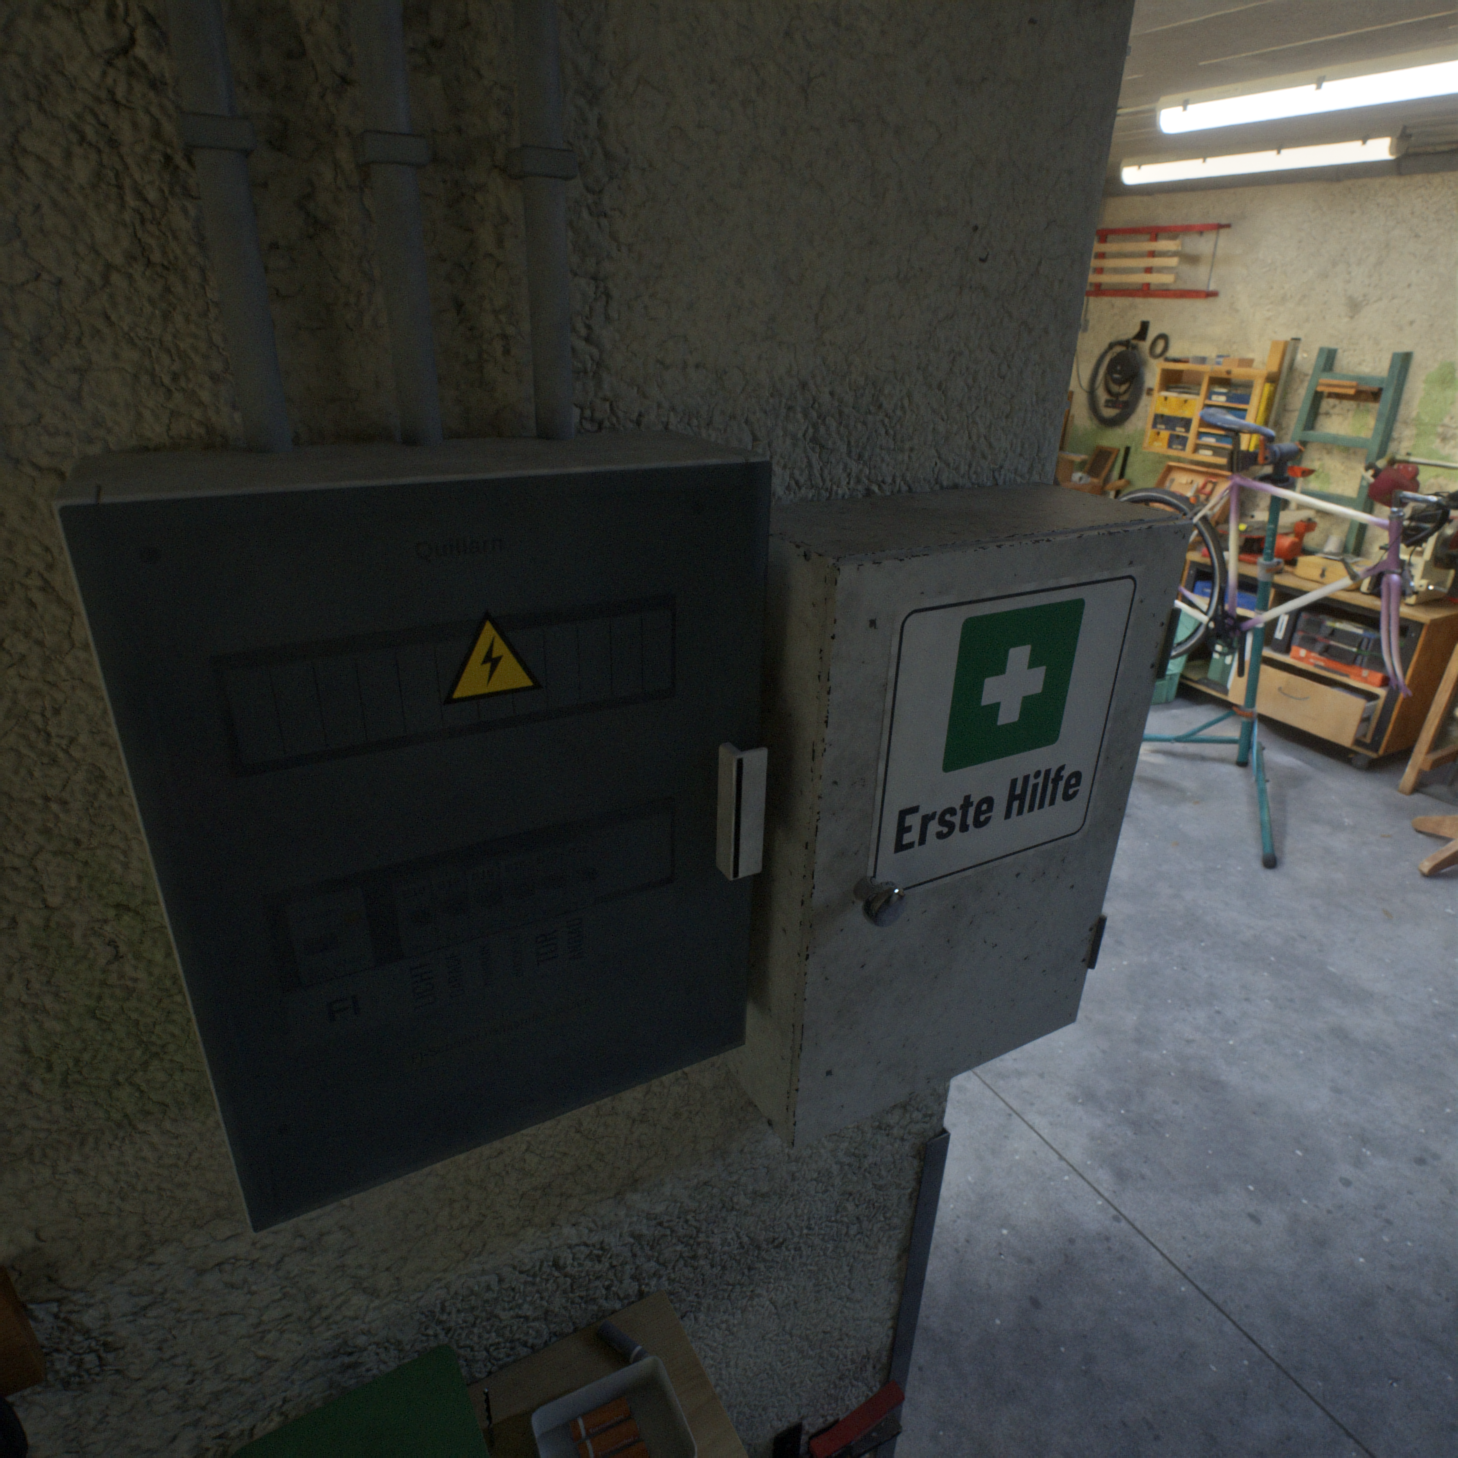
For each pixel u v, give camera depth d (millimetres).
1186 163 4195
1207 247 4814
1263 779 3779
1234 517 3315
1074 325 670
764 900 617
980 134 577
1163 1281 1919
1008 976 699
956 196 586
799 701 533
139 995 526
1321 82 2693
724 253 528
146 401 424
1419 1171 2182
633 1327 829
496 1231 735
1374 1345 1811
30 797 462
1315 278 4395
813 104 520
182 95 392
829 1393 1115
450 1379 672
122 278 405
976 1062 723
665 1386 767
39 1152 537
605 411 528
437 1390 665
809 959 582
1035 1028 747
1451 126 3369
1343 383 4273
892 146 552
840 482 624
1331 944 2957
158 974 528
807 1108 640
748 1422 1044
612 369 522
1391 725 3931
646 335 524
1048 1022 753
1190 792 3861
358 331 455
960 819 600
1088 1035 2560
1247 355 4737
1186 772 4026
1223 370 4640
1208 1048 2527
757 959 642
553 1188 751
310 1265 661
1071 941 723
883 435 627
